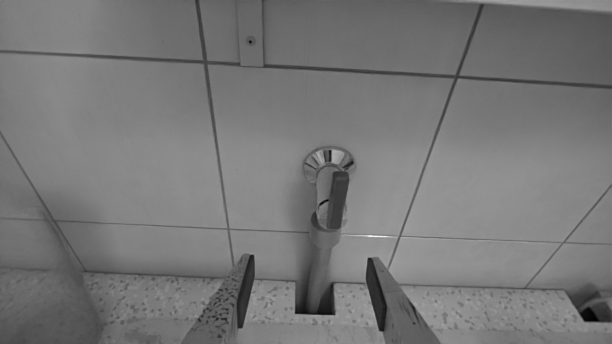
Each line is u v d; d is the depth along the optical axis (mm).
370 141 301
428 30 240
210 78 264
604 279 438
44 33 243
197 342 102
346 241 390
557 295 444
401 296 127
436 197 344
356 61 255
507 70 258
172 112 284
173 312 397
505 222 368
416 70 259
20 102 278
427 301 428
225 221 370
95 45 248
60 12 233
